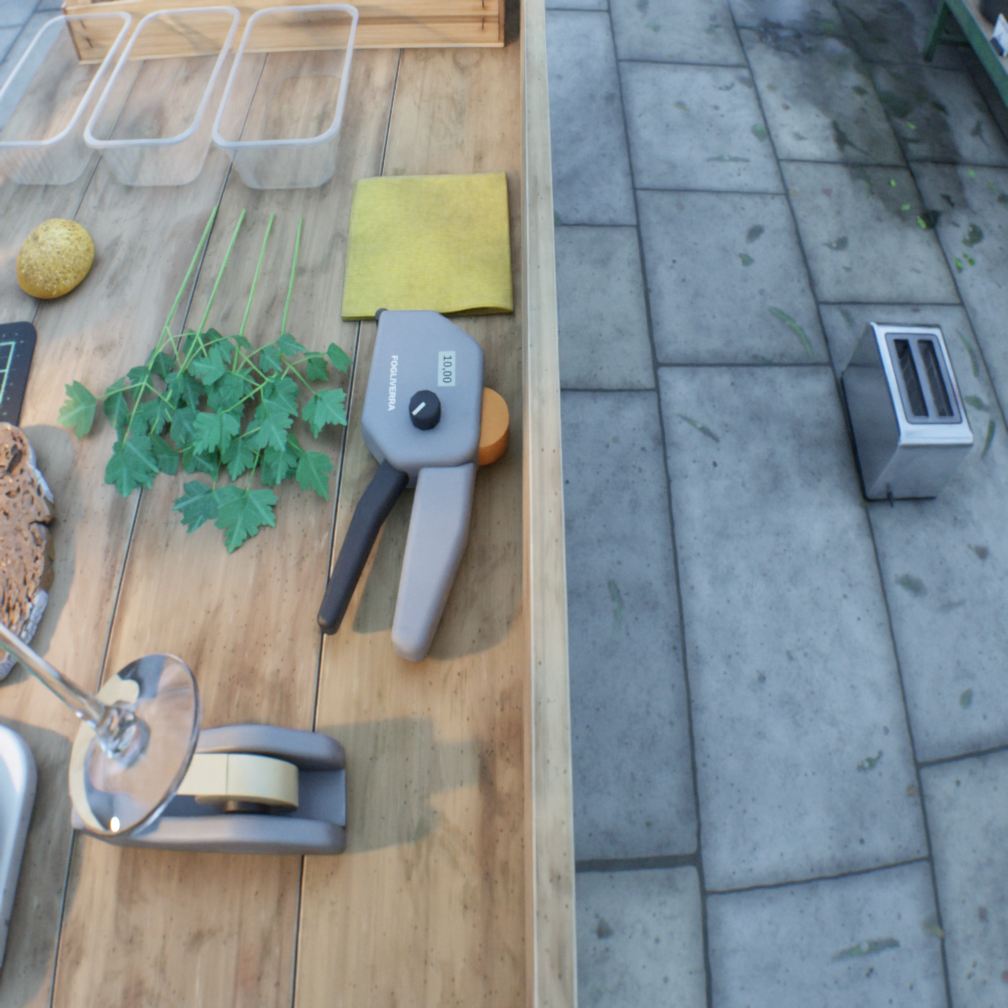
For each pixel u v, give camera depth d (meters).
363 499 0.507
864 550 1.426
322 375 0.582
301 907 0.383
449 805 0.422
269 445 0.528
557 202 1.939
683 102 2.183
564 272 1.811
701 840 1.131
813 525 1.459
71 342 0.601
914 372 1.443
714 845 1.126
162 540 0.509
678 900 1.077
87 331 0.608
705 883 1.091
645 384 1.641
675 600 1.373
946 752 1.194
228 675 0.459
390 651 0.475
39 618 0.465
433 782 0.430
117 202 0.695
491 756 0.440
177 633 0.472
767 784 1.181
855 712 1.247
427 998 0.358
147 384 0.565
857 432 1.543
